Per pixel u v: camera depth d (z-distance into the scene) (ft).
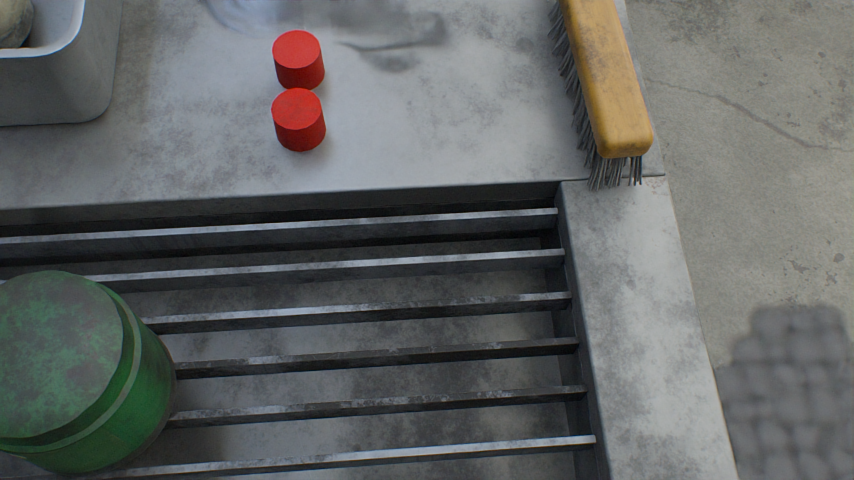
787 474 3.764
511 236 1.593
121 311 1.076
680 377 1.244
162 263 1.555
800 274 4.231
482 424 1.435
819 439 3.843
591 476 1.287
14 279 1.067
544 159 1.414
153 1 1.546
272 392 1.449
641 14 4.996
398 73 1.488
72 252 1.402
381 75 1.485
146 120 1.425
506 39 1.532
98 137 1.406
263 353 1.481
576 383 1.355
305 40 1.425
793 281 4.212
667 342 1.269
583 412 1.317
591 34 1.367
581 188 1.390
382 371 1.473
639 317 1.287
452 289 1.550
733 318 4.108
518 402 1.299
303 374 1.466
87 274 1.540
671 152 4.547
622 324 1.280
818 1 5.088
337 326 1.509
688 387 1.238
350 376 1.467
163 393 1.182
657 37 4.917
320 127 1.384
